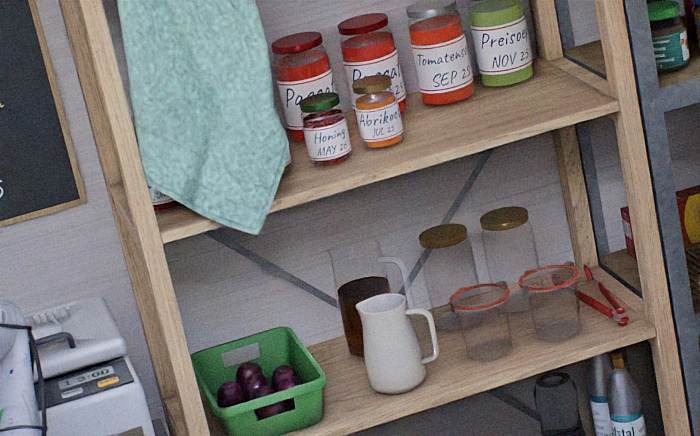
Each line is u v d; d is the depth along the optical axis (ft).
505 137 10.724
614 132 12.349
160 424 11.914
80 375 10.467
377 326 11.028
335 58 11.712
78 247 11.596
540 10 11.783
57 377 11.190
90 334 10.704
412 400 11.057
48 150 11.345
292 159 11.082
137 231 10.305
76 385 10.355
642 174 11.004
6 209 11.372
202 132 10.213
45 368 10.478
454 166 12.113
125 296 11.759
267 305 12.025
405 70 11.854
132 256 11.502
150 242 10.322
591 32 12.120
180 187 10.176
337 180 10.559
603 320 11.547
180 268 11.805
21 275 11.547
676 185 12.571
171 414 11.568
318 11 11.604
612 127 12.335
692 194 12.293
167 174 10.169
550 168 12.295
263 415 10.979
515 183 12.258
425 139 10.918
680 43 11.068
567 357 11.202
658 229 11.132
